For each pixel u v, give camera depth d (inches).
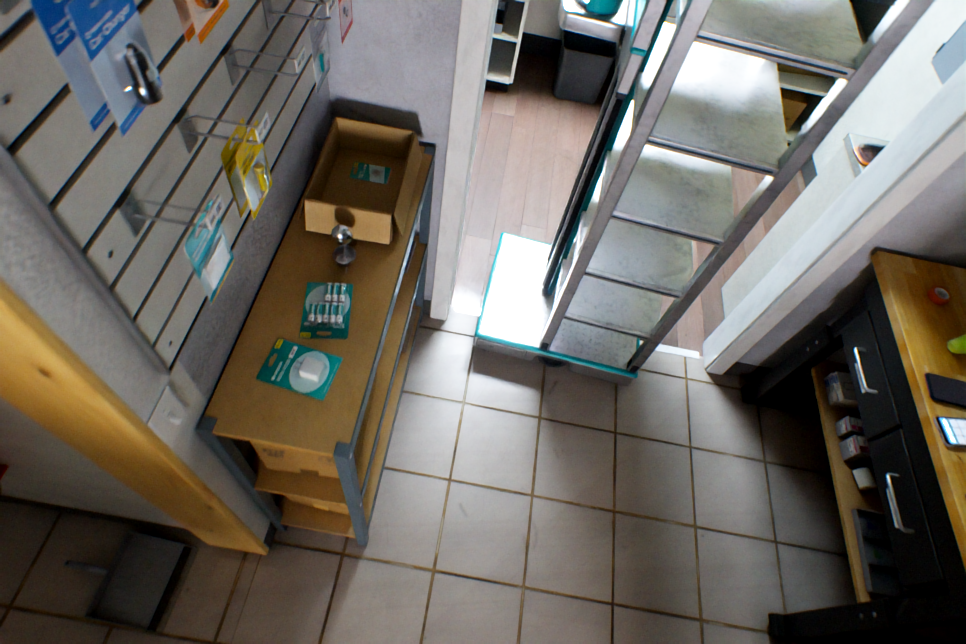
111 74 20.84
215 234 31.19
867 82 43.70
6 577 66.36
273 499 68.99
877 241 65.81
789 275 74.64
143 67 21.32
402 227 54.48
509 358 90.81
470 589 72.11
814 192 80.61
